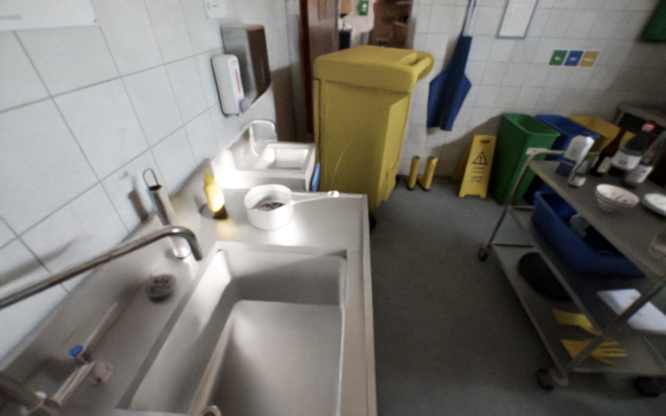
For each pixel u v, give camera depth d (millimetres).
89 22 626
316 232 1021
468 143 2923
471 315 1735
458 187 2990
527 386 1413
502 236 2354
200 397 876
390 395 1364
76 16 596
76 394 583
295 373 941
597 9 2211
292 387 906
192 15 1018
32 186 531
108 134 691
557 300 1606
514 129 2478
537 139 2290
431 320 1700
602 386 1422
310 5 3530
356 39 11536
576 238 1305
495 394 1379
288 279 1071
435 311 1751
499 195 2709
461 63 2396
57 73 566
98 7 648
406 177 3031
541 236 1572
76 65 603
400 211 2608
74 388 537
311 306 1152
